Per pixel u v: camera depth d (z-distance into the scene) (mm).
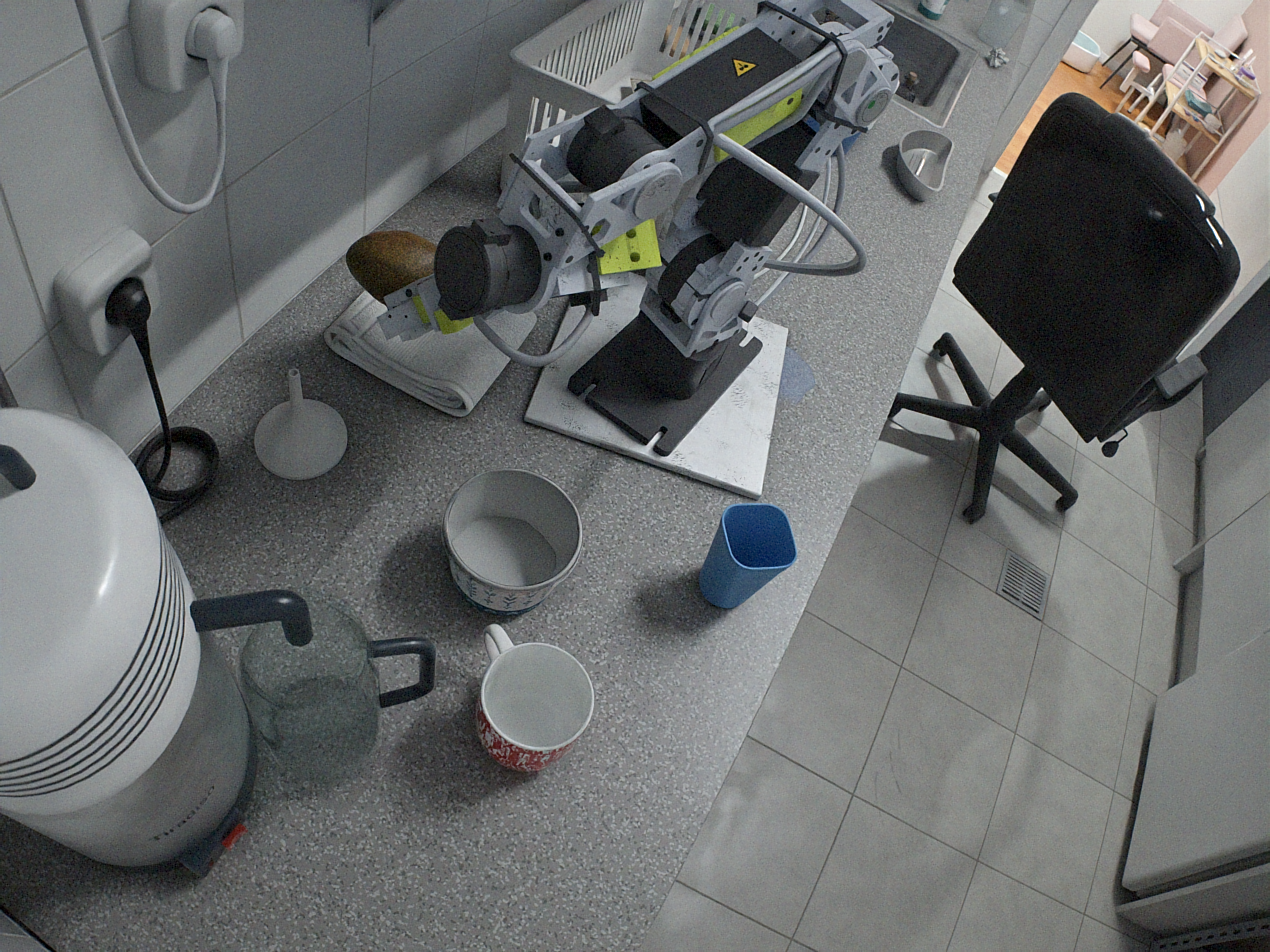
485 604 740
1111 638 2107
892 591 2007
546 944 622
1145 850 1672
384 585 746
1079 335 1676
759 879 1578
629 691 752
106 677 330
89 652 324
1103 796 1848
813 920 1555
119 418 702
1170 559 2328
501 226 565
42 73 423
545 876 650
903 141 1314
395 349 842
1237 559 1977
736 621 814
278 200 758
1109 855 1767
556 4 1031
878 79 643
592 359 910
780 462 927
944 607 2021
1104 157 1398
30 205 474
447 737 691
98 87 472
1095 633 2101
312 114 725
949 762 1805
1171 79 3737
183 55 488
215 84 522
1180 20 4056
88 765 353
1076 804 1820
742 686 780
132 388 699
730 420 926
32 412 367
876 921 1579
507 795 678
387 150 889
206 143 615
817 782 1713
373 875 617
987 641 2000
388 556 761
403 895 615
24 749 304
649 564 823
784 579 851
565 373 904
